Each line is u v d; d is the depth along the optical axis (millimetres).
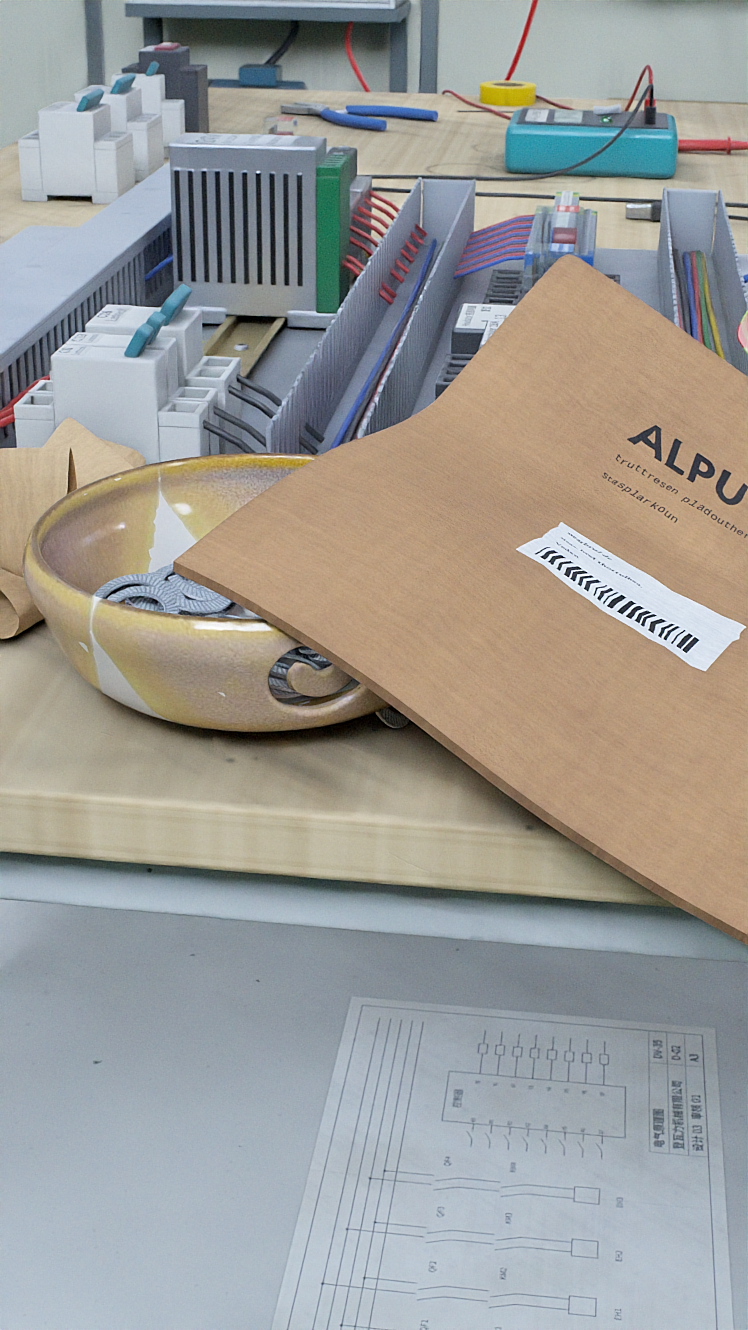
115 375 725
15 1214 1216
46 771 565
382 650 524
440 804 549
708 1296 1153
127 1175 1253
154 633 536
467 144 1675
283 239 1019
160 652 538
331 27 4246
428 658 528
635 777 524
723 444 687
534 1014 1428
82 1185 1243
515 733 521
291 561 543
